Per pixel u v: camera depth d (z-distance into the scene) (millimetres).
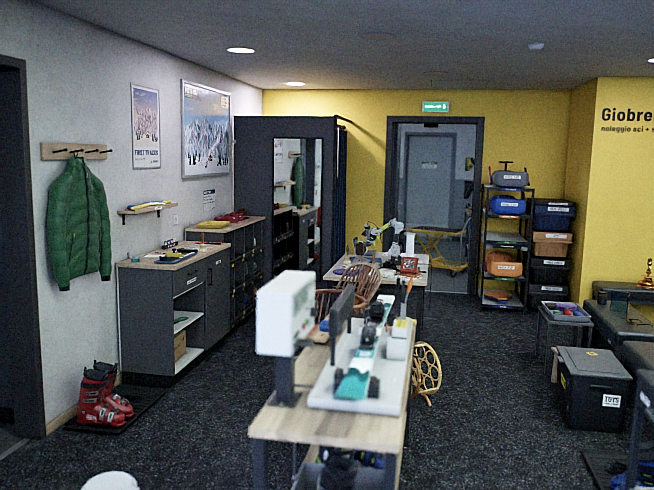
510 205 6178
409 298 6960
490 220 7030
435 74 5670
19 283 3252
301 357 2664
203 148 5538
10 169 3161
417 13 3273
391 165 7197
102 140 3881
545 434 3580
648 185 5617
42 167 3298
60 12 3383
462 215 11661
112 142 4002
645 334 4033
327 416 2068
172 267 4009
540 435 3566
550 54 4452
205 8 3255
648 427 3693
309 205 6257
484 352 5078
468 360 4870
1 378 3541
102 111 3863
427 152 11851
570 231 6410
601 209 5728
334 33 3865
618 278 5789
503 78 5860
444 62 4954
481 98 6851
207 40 4190
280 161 6248
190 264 4279
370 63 5098
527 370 4663
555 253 6208
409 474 3101
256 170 6329
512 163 6890
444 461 3241
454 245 11212
